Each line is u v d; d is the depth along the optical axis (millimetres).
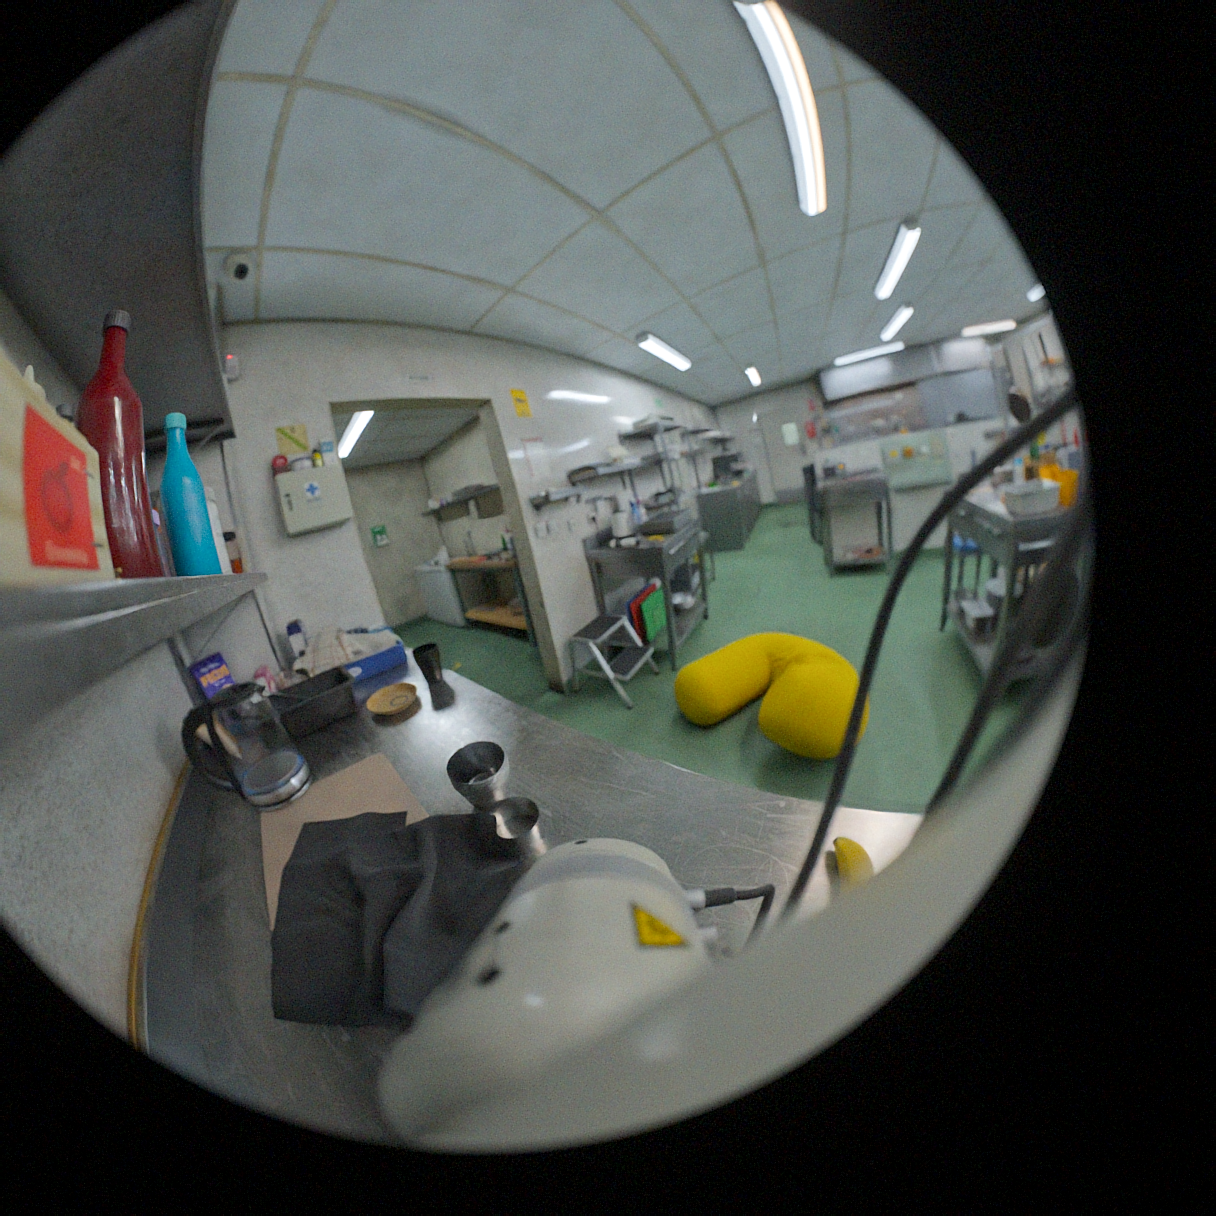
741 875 158
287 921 186
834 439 3918
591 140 531
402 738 605
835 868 97
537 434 2033
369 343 1389
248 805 406
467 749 438
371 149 489
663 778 338
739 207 729
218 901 189
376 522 4435
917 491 1266
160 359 387
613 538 2305
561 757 452
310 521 1100
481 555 3639
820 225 645
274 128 309
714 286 1433
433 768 495
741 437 5545
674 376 3382
